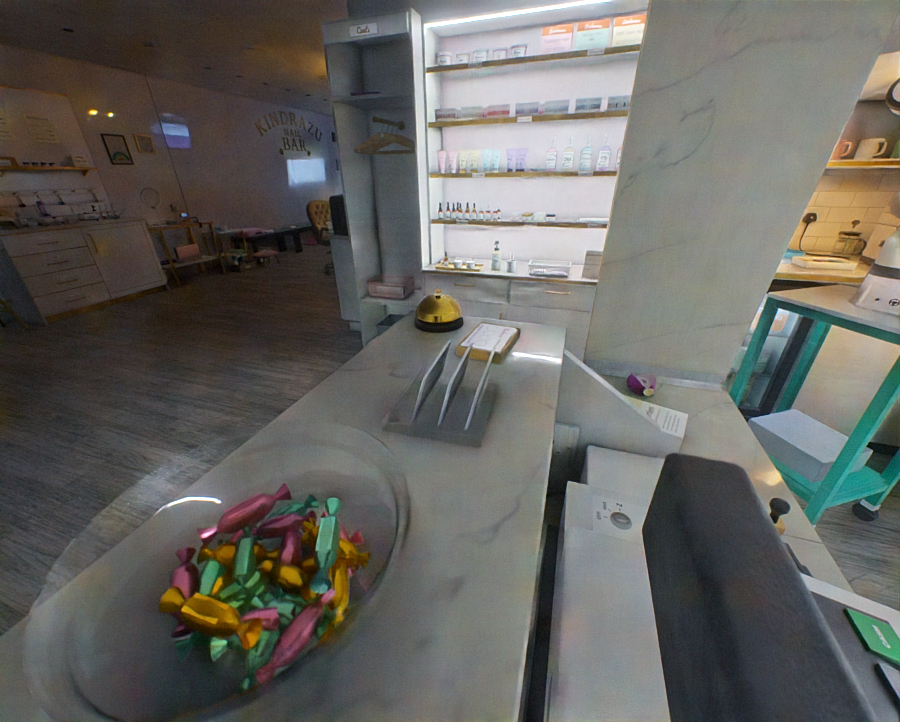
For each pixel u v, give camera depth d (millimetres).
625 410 578
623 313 986
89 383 2545
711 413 896
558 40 1824
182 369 2712
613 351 1058
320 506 276
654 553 153
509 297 2260
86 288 3814
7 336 3330
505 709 170
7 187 3529
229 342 3142
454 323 580
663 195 810
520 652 190
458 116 2161
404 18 1804
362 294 2678
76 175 3994
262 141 6212
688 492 136
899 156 1618
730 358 960
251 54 3800
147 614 209
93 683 181
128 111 4380
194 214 5285
